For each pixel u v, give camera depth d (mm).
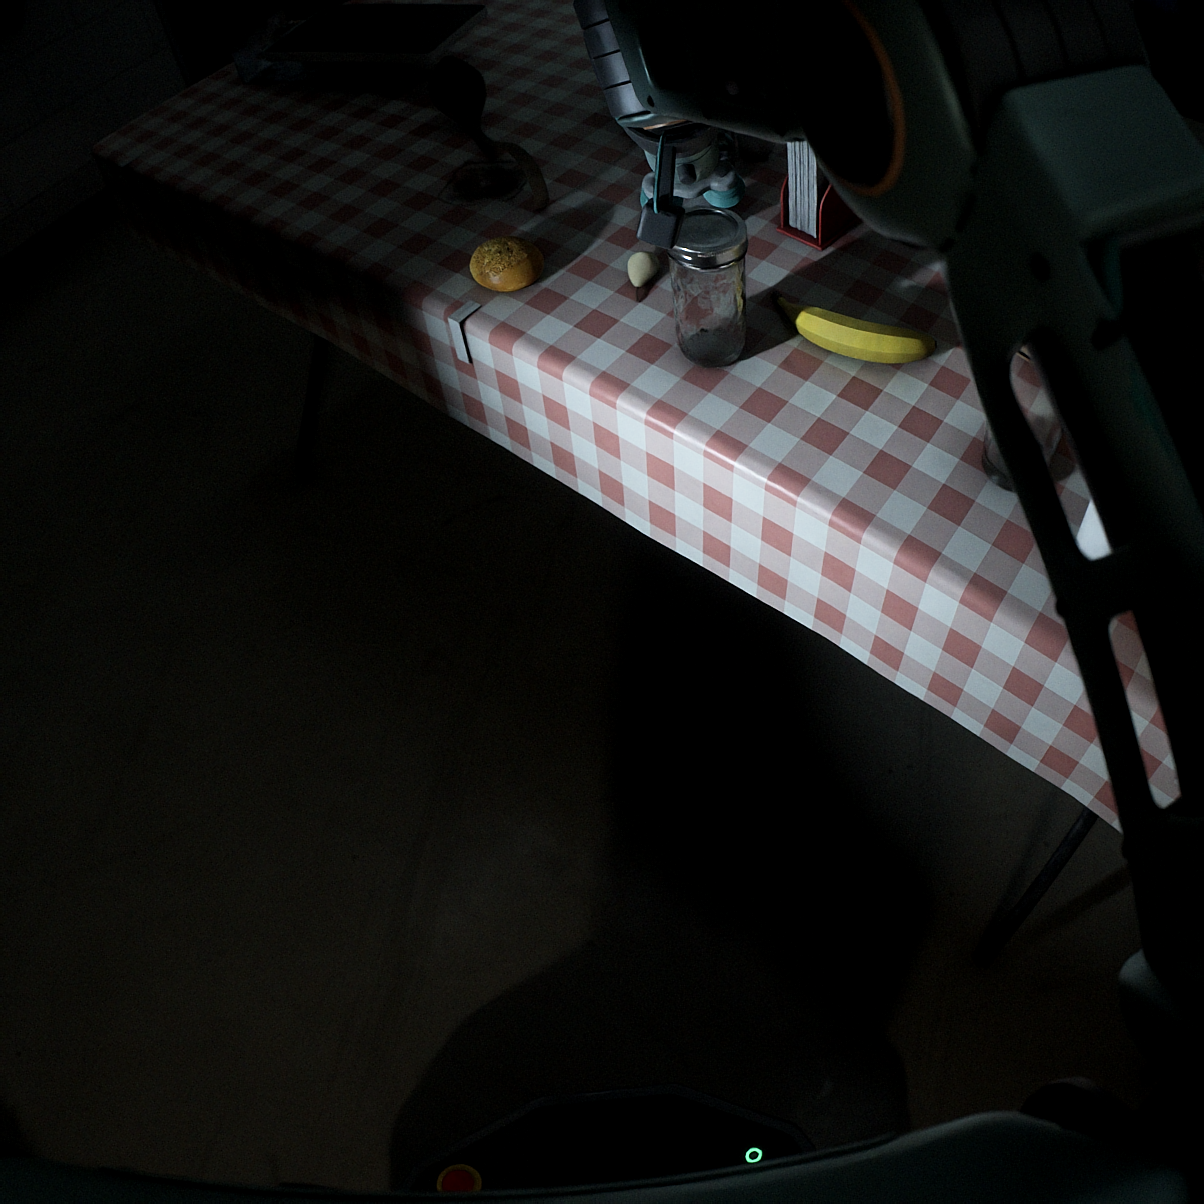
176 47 2818
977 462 725
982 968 1030
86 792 1604
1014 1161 138
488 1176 846
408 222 1149
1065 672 598
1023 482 218
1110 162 175
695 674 1484
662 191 584
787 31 242
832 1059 1023
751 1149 788
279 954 1337
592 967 1217
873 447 766
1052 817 1133
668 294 956
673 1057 1096
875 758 1299
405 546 1806
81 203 2869
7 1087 1246
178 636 1792
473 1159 864
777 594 857
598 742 1452
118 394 2330
